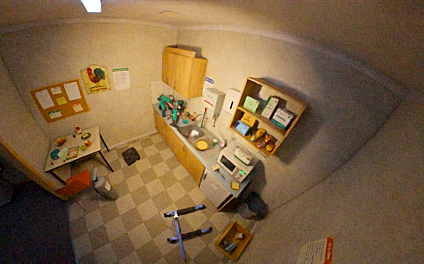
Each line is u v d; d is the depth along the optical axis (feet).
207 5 2.246
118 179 5.924
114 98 5.949
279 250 2.352
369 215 0.896
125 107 6.819
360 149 2.040
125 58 5.147
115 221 4.158
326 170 2.984
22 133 1.914
